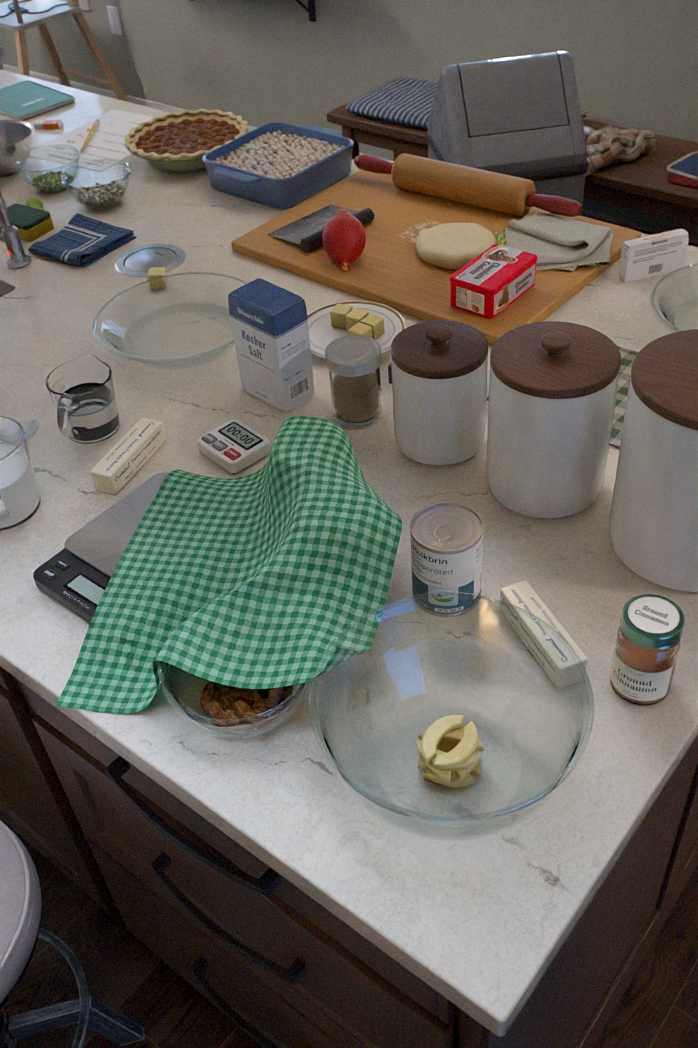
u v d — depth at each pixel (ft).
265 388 4.453
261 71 13.319
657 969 5.491
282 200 5.952
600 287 5.085
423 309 4.918
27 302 5.357
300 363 4.365
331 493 3.417
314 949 3.458
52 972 5.697
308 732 3.159
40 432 4.461
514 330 3.695
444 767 2.869
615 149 9.639
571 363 3.503
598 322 4.840
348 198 5.916
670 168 9.555
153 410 4.532
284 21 12.612
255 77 13.446
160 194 6.283
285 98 13.320
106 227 5.864
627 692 3.125
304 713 3.216
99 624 3.473
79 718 3.317
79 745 3.894
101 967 5.700
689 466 3.123
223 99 14.054
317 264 5.332
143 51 14.529
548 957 2.609
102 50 15.077
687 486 3.174
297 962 3.734
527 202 5.502
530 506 3.765
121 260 5.637
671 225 10.857
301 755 3.097
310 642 3.129
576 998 4.222
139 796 3.826
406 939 2.645
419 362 3.812
